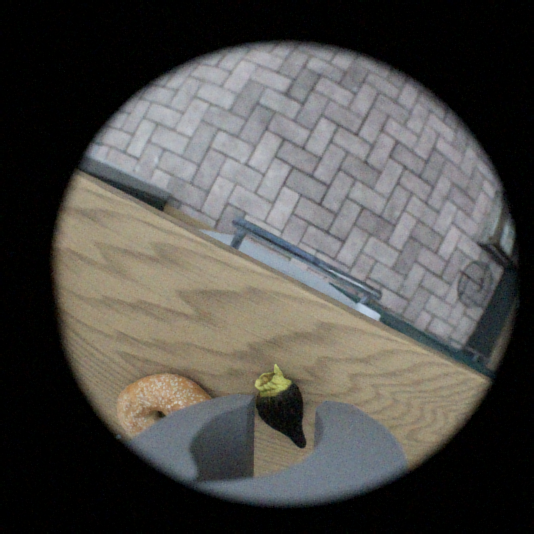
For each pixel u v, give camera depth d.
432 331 1.191
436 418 0.184
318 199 1.034
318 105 0.960
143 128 0.925
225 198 1.009
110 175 0.558
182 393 0.141
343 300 0.510
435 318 1.178
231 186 1.001
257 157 0.986
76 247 0.139
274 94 0.939
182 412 0.070
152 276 0.146
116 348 0.153
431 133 1.006
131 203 0.138
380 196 1.049
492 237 1.012
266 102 0.944
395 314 1.158
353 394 0.171
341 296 0.594
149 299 0.149
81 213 0.135
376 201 1.052
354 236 1.074
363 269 1.106
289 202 1.029
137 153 0.944
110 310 0.148
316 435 0.079
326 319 0.159
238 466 0.079
